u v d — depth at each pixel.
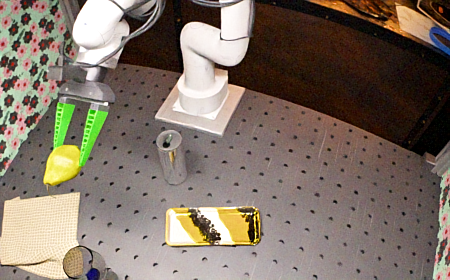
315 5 0.989
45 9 0.699
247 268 0.794
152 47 1.492
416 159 0.898
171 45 1.452
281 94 1.571
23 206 0.847
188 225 0.821
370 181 0.868
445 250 0.751
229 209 0.822
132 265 0.797
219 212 0.828
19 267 0.793
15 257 0.775
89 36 0.437
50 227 0.826
